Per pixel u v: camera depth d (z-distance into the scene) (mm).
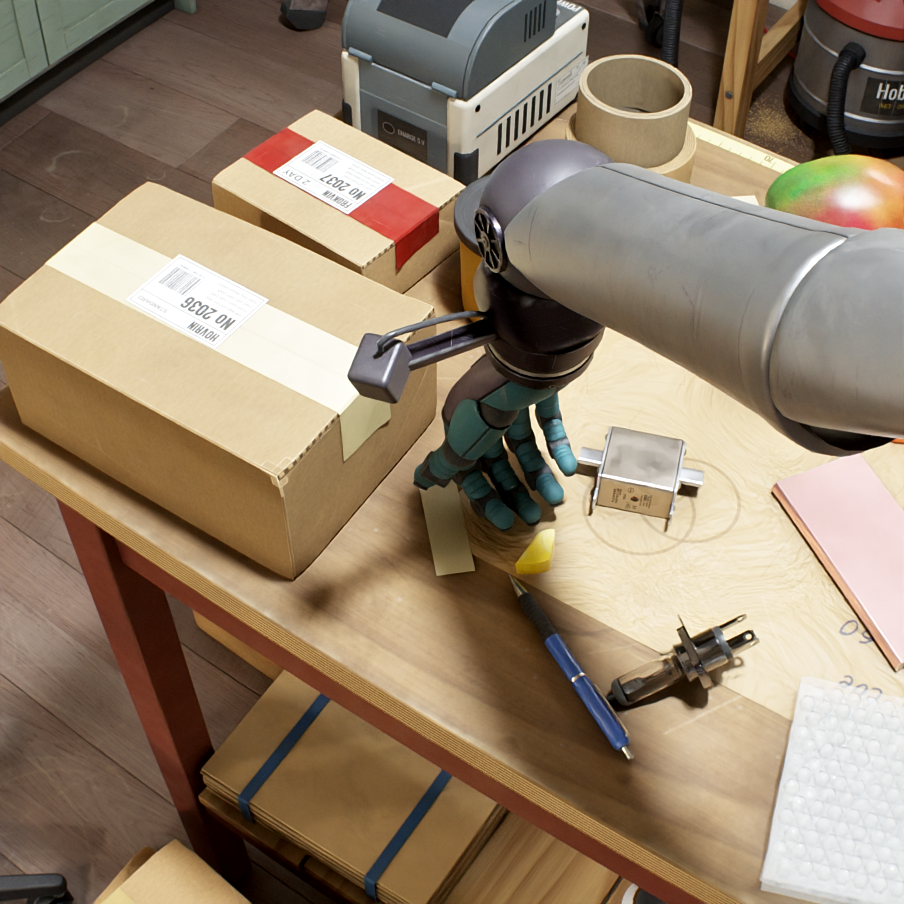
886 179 930
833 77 2235
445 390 901
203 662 1736
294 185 953
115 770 1626
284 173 961
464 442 745
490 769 734
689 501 841
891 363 344
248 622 802
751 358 412
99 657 1735
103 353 776
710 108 2571
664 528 827
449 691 750
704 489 848
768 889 670
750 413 891
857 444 425
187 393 755
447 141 1006
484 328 656
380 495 842
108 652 1741
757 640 729
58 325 791
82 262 828
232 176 960
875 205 922
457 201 900
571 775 716
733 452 868
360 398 763
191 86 2597
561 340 653
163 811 1591
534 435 824
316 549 800
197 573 801
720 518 833
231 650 1747
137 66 2648
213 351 778
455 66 954
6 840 1554
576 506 838
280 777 1266
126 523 823
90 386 775
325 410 748
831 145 2505
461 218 889
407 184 955
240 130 2498
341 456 775
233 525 789
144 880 1159
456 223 886
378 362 616
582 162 591
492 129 1016
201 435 736
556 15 1045
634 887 1164
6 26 2316
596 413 889
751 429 882
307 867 1255
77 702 1689
